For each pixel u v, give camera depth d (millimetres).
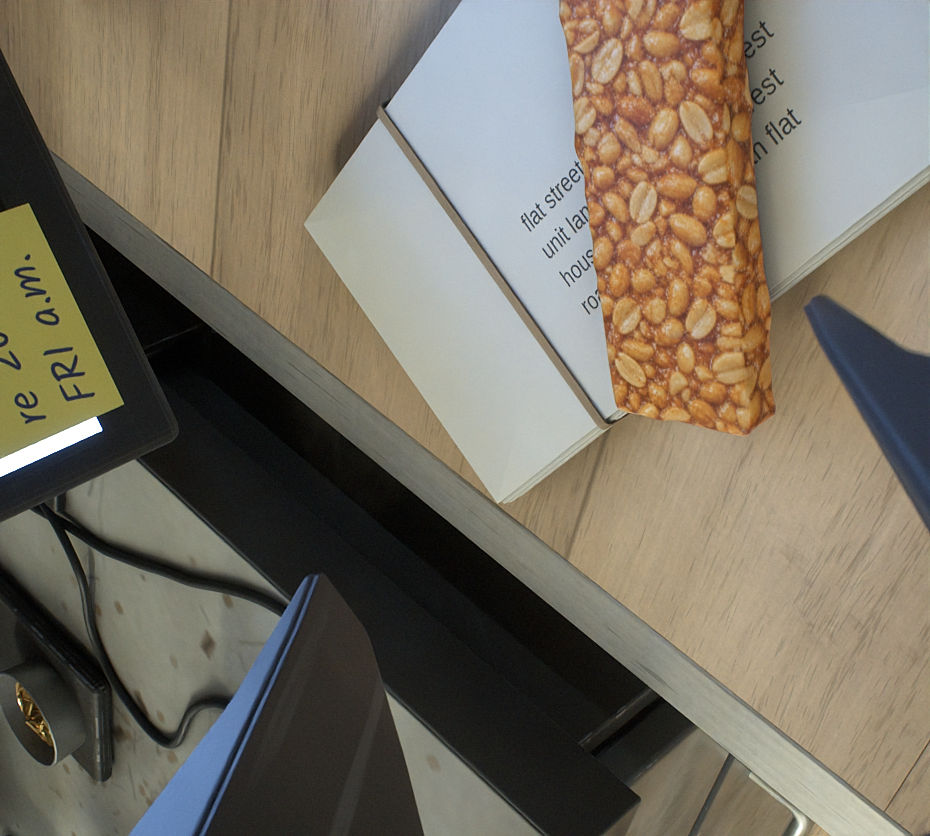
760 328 335
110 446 384
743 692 417
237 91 478
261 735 158
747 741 424
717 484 392
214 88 487
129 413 388
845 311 157
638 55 318
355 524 573
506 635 541
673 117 318
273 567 515
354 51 429
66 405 378
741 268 325
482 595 555
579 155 343
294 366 518
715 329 334
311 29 439
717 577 406
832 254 333
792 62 309
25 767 791
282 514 536
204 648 571
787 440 369
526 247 388
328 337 496
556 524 447
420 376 442
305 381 517
